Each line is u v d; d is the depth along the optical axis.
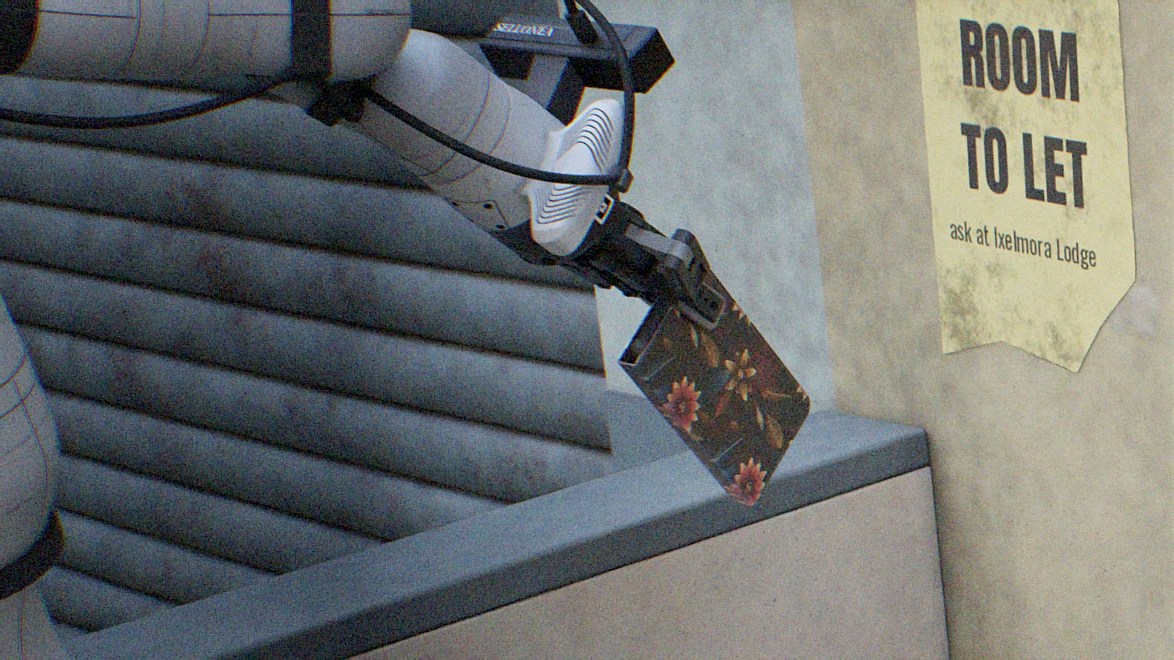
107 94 3.267
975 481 2.287
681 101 2.424
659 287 1.794
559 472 2.833
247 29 1.519
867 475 2.270
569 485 2.823
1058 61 2.113
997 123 2.172
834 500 2.251
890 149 2.262
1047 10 2.109
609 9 2.460
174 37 1.488
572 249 1.671
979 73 2.172
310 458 3.169
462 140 1.649
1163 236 2.086
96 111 3.286
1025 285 2.194
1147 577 2.181
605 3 2.462
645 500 2.171
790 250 2.374
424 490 3.020
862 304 2.329
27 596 1.501
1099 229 2.126
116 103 3.255
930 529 2.324
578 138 1.681
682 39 2.404
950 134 2.210
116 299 3.366
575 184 1.646
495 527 2.133
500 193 1.681
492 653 2.051
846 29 2.263
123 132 3.259
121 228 3.320
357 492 3.101
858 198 2.301
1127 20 2.059
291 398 3.152
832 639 2.268
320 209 3.013
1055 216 2.154
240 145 3.093
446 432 2.958
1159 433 2.136
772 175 2.367
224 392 3.245
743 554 2.196
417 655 2.009
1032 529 2.256
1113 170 2.102
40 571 1.474
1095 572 2.219
